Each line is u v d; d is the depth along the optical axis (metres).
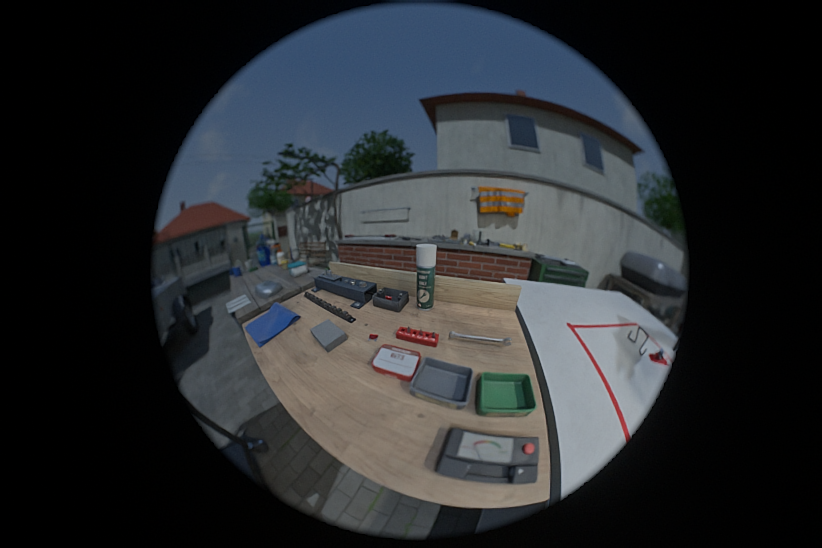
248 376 0.477
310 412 0.108
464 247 1.376
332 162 1.837
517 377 0.160
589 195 0.893
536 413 0.103
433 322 0.341
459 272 1.503
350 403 0.141
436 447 0.091
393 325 0.328
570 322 0.389
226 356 0.478
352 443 0.086
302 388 0.140
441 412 0.139
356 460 0.065
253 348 0.167
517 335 0.272
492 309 0.383
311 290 0.467
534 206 1.275
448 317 0.359
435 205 1.692
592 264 1.111
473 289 0.391
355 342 0.265
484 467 0.054
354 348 0.249
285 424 0.330
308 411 0.109
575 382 0.170
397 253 1.686
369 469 0.058
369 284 0.444
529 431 0.082
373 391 0.168
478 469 0.054
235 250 1.701
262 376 0.556
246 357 0.621
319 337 0.238
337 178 1.904
